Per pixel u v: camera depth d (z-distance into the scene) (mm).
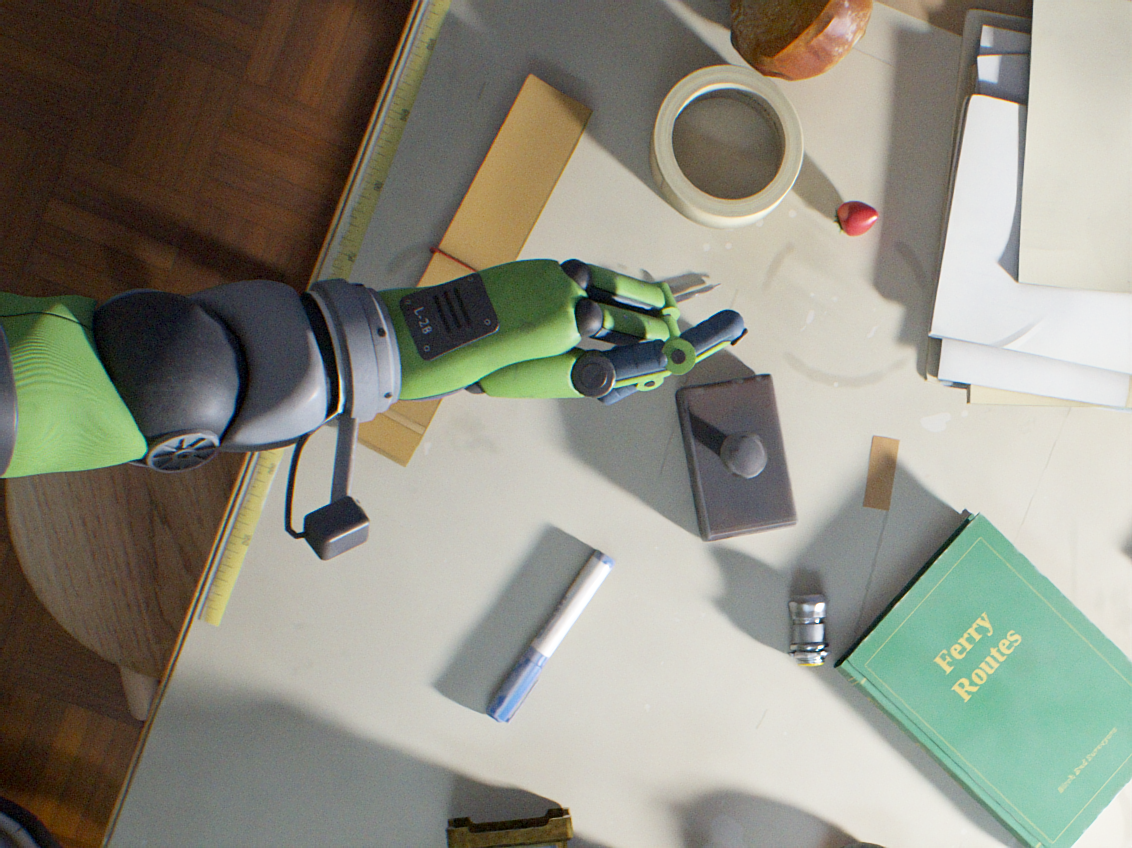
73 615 1772
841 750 1593
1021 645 1583
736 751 1577
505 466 1530
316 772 1519
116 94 2166
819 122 1555
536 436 1532
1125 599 1627
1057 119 1567
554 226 1524
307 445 1502
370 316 1030
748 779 1581
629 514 1549
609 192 1530
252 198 2199
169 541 1785
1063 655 1590
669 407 1549
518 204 1499
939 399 1588
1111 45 1573
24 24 2145
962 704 1578
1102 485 1617
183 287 2192
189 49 2177
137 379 974
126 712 2212
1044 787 1594
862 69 1559
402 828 1534
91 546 1772
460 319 1046
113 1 2159
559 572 1543
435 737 1534
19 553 1762
